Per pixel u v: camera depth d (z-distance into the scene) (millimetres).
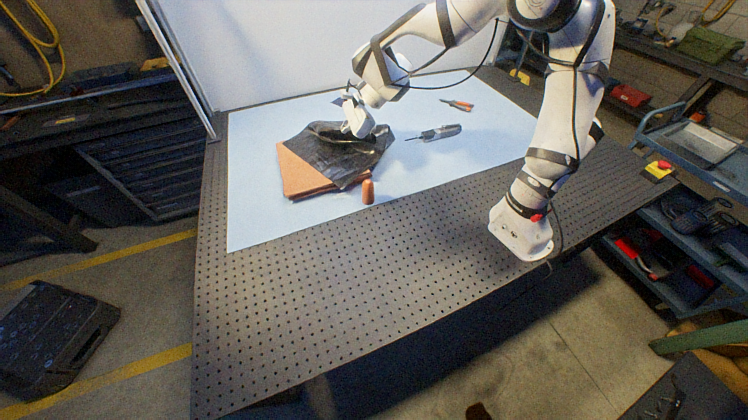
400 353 1241
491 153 1043
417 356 1232
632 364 1183
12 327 1098
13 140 979
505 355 1230
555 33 439
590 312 1368
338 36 1219
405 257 724
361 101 854
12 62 1251
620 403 1076
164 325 1284
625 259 1416
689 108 2395
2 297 1329
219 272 676
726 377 1113
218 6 942
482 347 1258
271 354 547
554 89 488
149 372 1133
